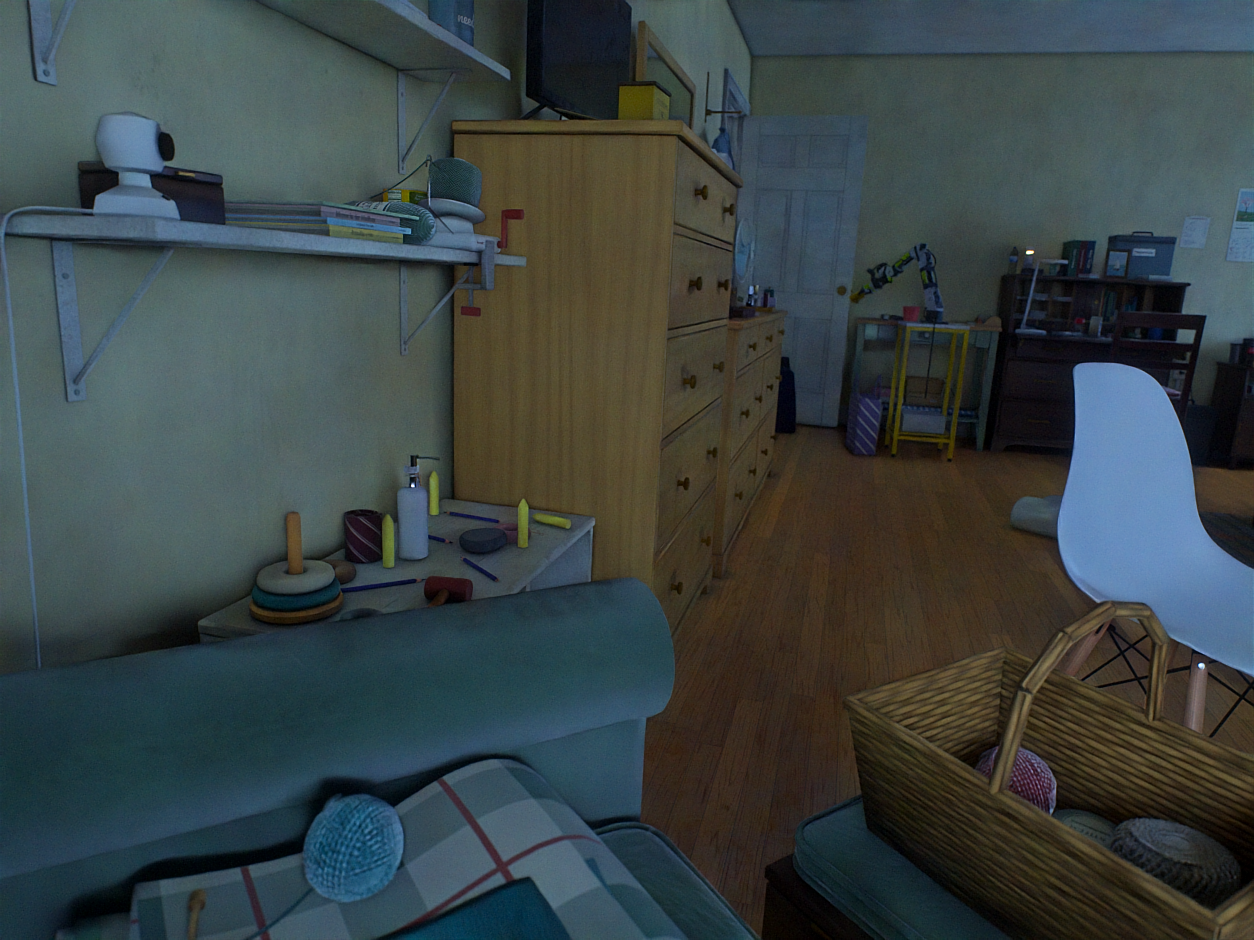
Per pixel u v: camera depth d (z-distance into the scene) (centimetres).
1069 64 503.6
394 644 70.1
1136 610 73.9
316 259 132.7
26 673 60.5
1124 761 83.6
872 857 82.0
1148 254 490.1
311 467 137.1
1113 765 84.5
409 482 134.8
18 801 54.8
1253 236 496.9
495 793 64.5
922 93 527.6
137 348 101.0
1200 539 159.2
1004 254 534.5
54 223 78.5
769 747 169.0
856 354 516.5
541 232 163.9
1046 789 82.2
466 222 140.1
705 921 66.7
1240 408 478.5
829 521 337.1
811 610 242.5
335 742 65.1
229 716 61.8
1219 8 413.6
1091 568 153.3
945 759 73.0
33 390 88.5
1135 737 83.0
